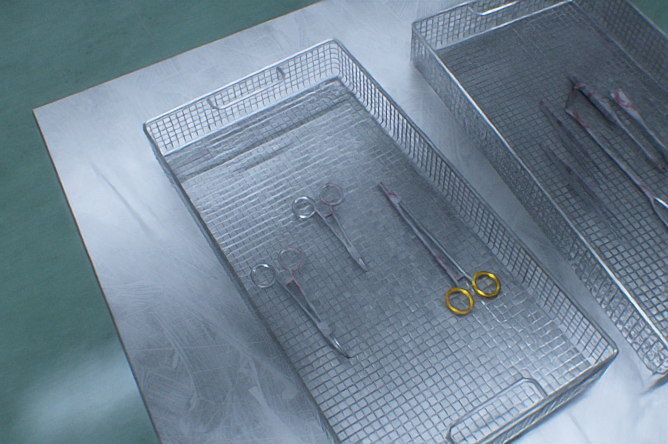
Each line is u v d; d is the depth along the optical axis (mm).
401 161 807
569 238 742
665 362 665
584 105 835
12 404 1562
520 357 674
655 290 705
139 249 758
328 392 664
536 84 861
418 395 658
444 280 722
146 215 782
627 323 688
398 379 667
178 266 745
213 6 2244
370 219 766
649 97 838
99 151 834
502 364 669
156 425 654
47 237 1797
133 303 724
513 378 663
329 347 688
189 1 2262
